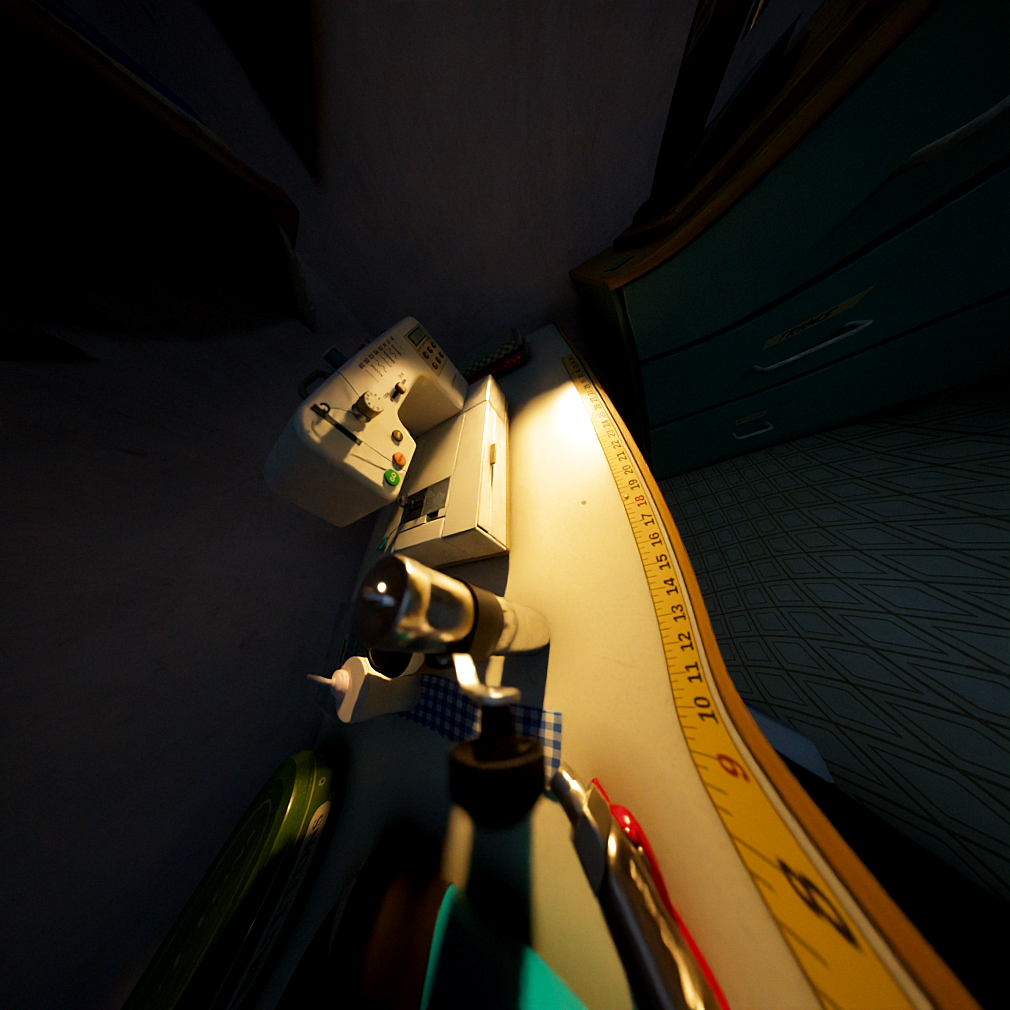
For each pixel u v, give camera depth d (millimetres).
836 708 440
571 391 427
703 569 702
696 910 111
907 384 533
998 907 335
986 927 310
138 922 240
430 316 752
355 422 210
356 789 236
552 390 464
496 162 457
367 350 245
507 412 485
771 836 107
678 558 199
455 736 215
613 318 477
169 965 206
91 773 227
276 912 202
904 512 525
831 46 280
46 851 220
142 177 311
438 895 147
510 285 663
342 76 429
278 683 316
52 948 224
